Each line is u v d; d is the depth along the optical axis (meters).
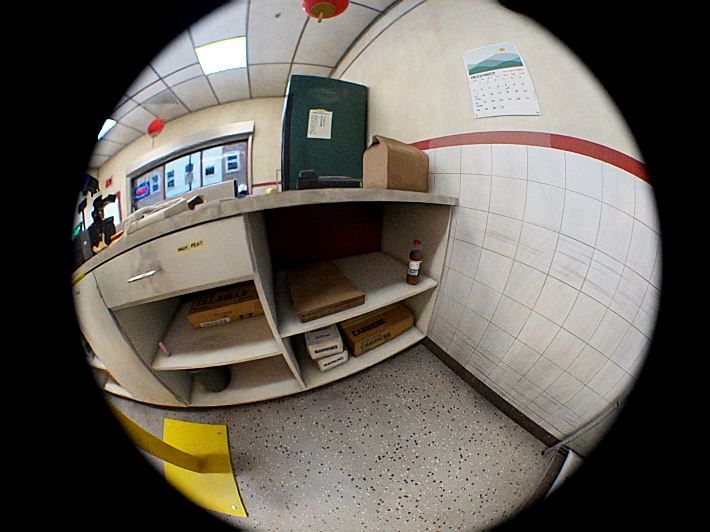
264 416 0.517
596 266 0.177
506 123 0.337
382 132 0.972
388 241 1.167
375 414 0.617
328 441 0.466
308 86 0.738
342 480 0.280
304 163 1.006
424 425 0.535
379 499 0.188
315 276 0.772
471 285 0.682
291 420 0.538
